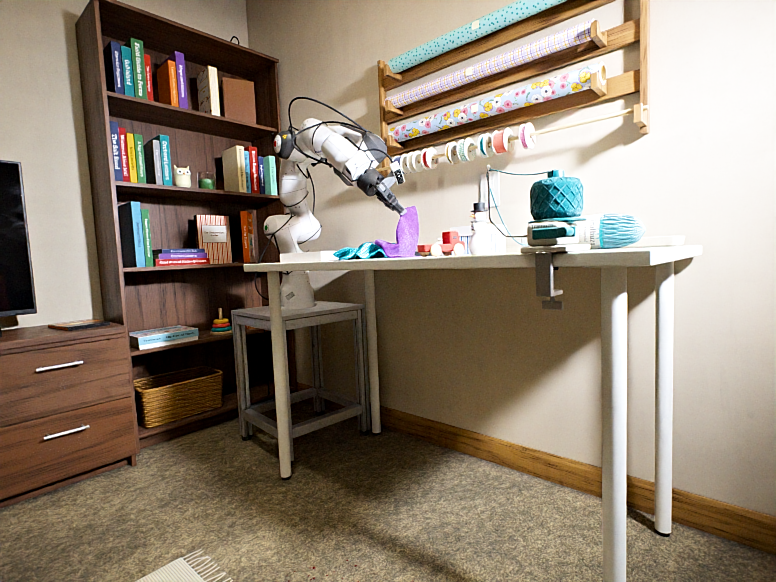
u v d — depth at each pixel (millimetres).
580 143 1260
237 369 1811
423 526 1199
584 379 1312
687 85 1078
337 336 2088
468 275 1558
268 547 1139
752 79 995
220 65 2185
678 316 1133
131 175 1736
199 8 2183
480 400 1570
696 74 1064
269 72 2216
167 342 1856
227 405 2063
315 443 1770
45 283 1744
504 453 1508
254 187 2146
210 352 2241
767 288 1009
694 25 1058
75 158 1810
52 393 1431
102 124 1658
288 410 1564
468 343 1583
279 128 2209
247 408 1822
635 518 1194
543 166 1339
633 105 1161
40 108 1720
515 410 1478
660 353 1080
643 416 1211
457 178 1553
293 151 1602
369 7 1765
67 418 1463
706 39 1045
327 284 2105
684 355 1132
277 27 2196
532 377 1425
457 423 1649
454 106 1536
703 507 1123
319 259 1302
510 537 1137
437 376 1694
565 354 1344
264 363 2481
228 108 2118
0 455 1337
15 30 1659
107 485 1500
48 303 1752
